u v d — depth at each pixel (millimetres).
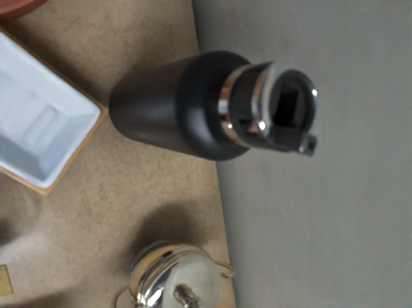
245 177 359
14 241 262
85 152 290
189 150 179
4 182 251
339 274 268
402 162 193
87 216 300
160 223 351
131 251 334
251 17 278
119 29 291
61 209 284
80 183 292
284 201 310
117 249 324
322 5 212
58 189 280
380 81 192
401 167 194
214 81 158
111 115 282
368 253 235
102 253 314
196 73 160
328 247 273
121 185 317
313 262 295
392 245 214
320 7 214
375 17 181
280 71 128
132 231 332
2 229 254
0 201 251
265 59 279
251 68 140
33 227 270
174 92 164
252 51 291
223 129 153
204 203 384
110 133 302
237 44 306
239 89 137
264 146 139
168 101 170
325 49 222
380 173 210
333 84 225
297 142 123
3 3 216
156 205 345
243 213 384
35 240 273
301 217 295
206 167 378
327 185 256
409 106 179
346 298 267
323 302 296
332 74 223
